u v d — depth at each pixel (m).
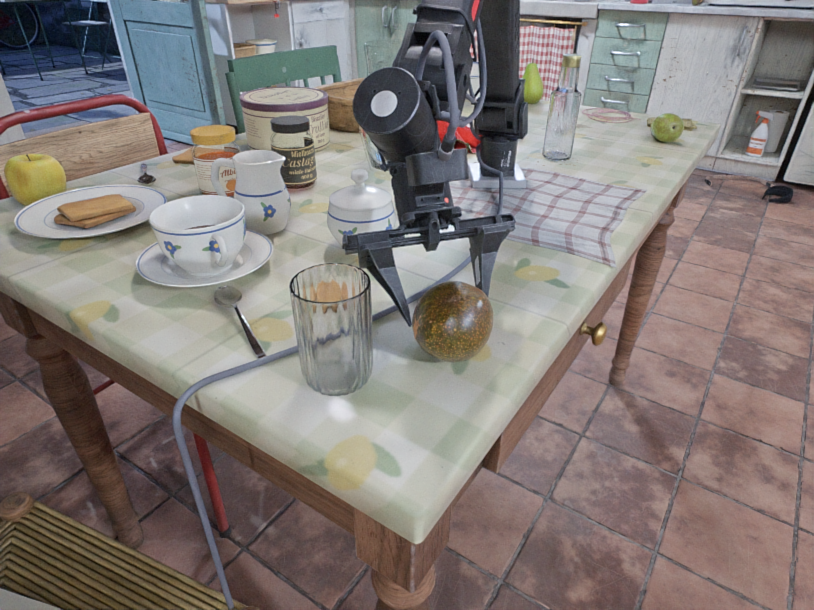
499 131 0.870
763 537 1.228
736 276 2.245
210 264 0.619
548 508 1.285
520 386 0.490
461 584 1.128
